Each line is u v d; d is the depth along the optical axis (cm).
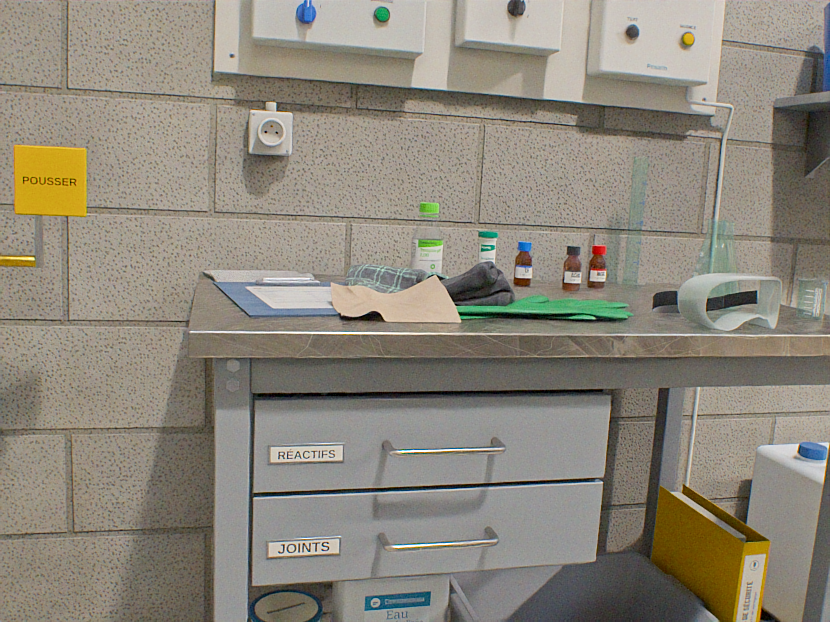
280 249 144.4
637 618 153.1
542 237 156.5
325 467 94.1
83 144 133.3
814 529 152.9
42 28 128.8
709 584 136.3
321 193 144.6
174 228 139.2
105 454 142.5
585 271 160.0
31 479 140.0
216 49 134.6
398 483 96.7
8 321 134.9
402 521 97.7
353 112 143.6
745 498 179.1
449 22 143.6
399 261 150.2
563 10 148.5
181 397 144.3
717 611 133.8
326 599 157.7
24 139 130.9
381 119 145.0
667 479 162.9
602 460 103.2
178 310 141.7
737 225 167.0
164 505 146.7
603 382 101.7
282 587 155.0
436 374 95.9
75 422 140.3
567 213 157.0
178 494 147.0
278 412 91.6
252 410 93.2
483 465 99.1
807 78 165.6
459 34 141.0
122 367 140.8
